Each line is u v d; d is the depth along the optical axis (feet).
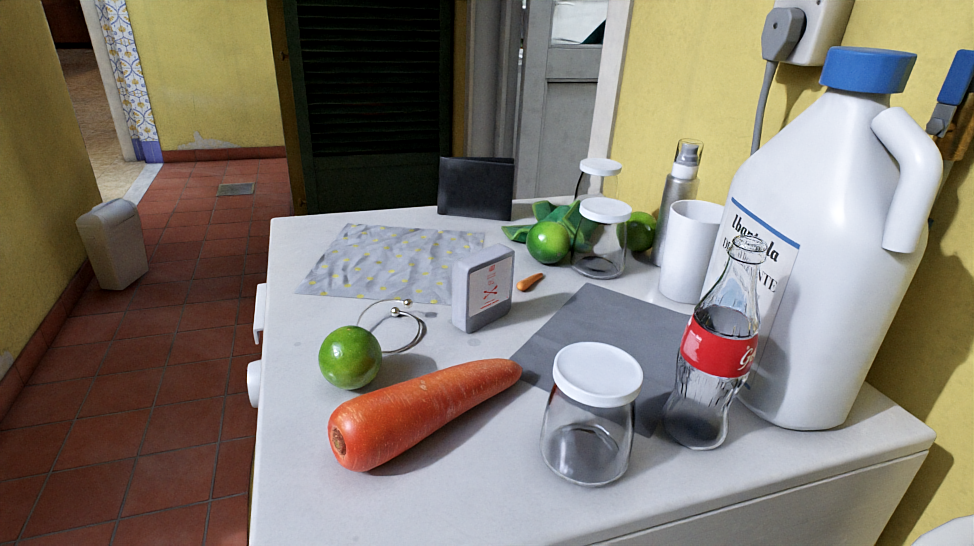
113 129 14.112
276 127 12.308
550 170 6.651
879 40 1.806
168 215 9.439
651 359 1.754
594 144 3.583
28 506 4.323
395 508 1.225
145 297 7.096
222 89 11.630
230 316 6.793
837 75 1.275
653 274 2.277
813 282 1.305
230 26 11.148
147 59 10.978
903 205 1.163
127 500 4.410
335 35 6.268
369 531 1.172
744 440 1.457
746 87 2.366
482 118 6.372
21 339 5.634
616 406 1.181
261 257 8.214
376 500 1.242
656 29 2.912
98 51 10.850
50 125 6.810
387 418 1.262
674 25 2.771
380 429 1.243
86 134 13.601
